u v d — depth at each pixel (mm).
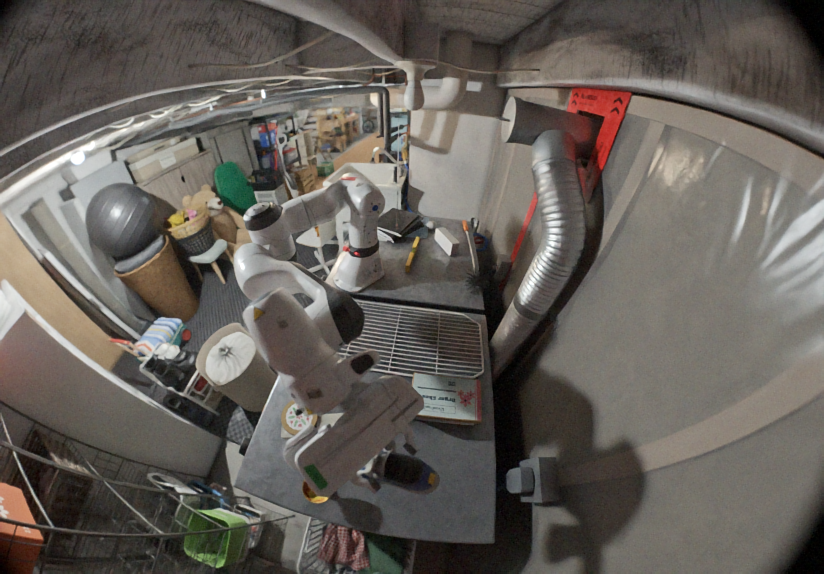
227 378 1099
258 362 1216
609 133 340
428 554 864
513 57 727
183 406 1267
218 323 1902
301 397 265
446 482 459
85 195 1049
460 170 1447
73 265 1053
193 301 1937
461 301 875
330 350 306
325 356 289
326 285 438
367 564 761
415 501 430
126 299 1686
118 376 1395
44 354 324
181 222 1810
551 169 408
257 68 498
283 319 281
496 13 500
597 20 236
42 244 888
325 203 684
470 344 740
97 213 973
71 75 109
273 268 472
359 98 1967
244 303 2090
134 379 1391
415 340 751
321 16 151
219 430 1256
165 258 1520
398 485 271
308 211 670
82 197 1027
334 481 248
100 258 1316
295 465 251
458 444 524
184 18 236
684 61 114
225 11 312
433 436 540
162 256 1481
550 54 440
